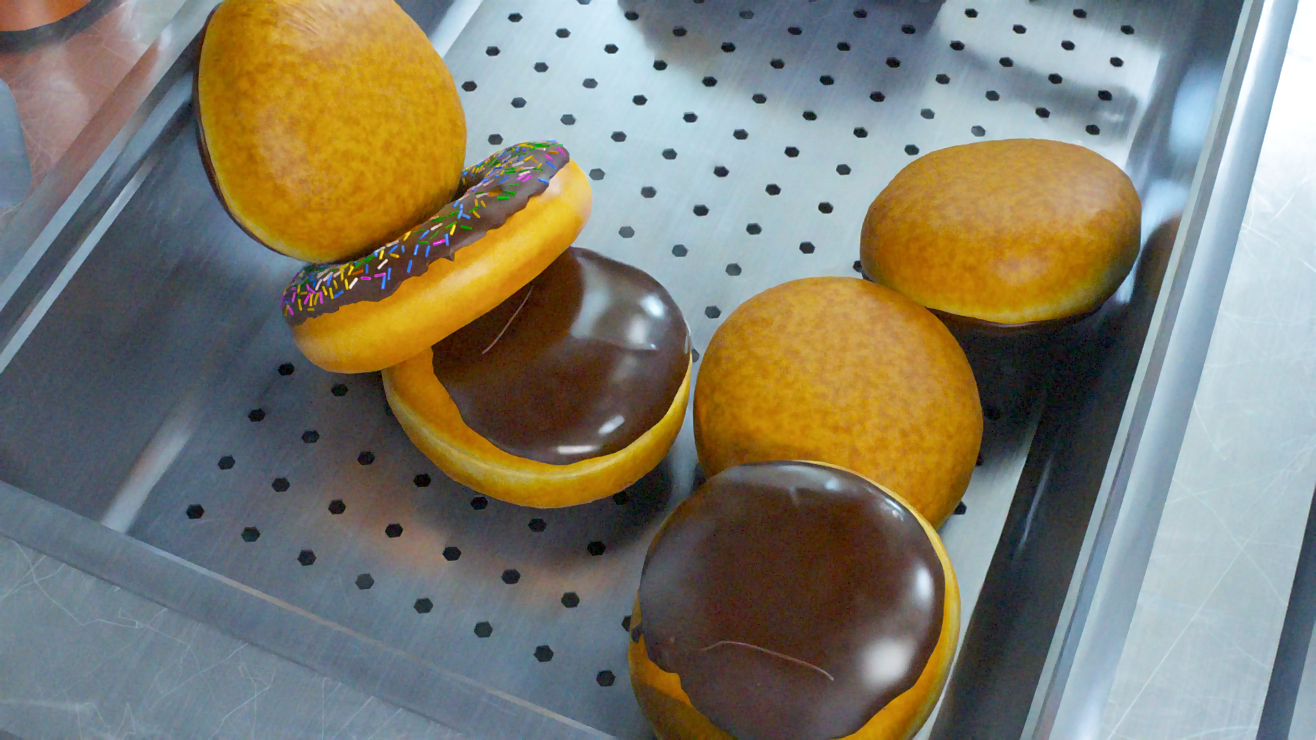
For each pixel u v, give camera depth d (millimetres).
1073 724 450
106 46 565
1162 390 510
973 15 781
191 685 445
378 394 616
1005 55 726
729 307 645
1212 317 526
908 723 506
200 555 577
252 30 542
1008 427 624
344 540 583
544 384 559
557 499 565
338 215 552
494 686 558
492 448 557
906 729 506
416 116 578
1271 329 529
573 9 725
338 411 611
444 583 577
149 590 456
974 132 742
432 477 599
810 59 717
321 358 568
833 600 502
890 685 499
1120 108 713
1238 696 460
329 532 585
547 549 586
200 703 442
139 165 555
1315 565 488
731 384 572
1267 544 487
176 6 576
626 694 559
